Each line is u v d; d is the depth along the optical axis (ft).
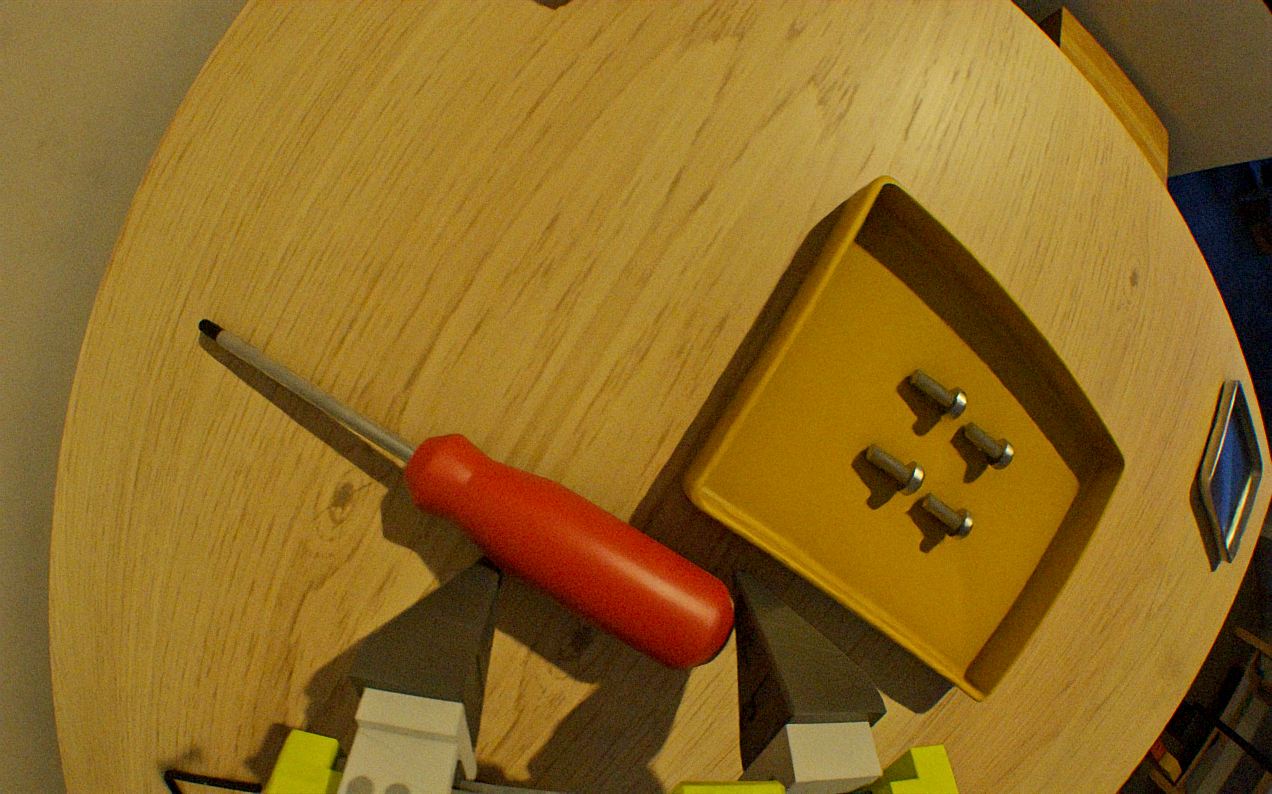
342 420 0.483
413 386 0.511
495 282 0.478
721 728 0.582
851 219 0.378
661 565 0.440
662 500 0.519
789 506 0.498
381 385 0.513
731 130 0.415
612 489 0.520
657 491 0.517
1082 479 0.447
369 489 0.543
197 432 0.546
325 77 0.425
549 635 0.568
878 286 0.432
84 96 0.338
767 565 0.526
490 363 0.499
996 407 0.445
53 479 0.672
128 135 0.455
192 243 0.486
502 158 0.444
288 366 0.516
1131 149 0.303
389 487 0.541
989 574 0.493
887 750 0.577
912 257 0.418
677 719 0.583
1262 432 0.343
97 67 0.323
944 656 0.524
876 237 0.418
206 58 0.475
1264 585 2.559
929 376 0.448
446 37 0.407
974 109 0.359
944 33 0.331
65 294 0.522
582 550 0.431
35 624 0.732
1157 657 0.500
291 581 0.583
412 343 0.500
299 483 0.549
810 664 0.364
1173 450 0.415
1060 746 0.560
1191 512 0.430
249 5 0.391
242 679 0.634
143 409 0.545
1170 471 0.424
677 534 0.526
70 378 0.618
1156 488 0.436
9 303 0.423
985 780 0.584
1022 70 0.319
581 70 0.411
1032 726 0.553
